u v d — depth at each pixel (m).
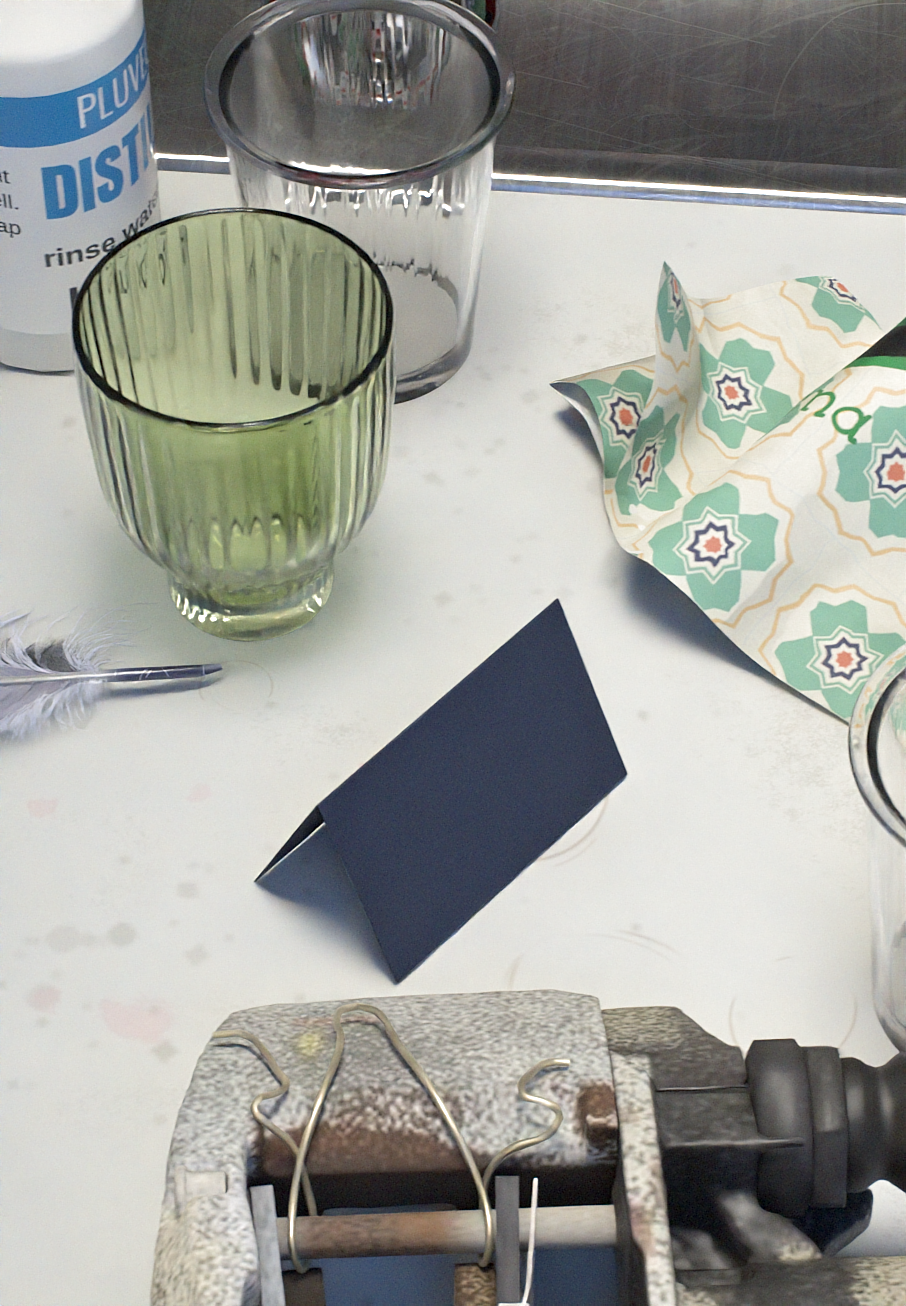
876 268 1.131
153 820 0.994
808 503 1.023
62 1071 0.942
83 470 1.078
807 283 1.102
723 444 1.072
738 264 1.132
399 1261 0.905
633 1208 0.817
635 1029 0.885
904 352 1.034
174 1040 0.948
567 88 1.448
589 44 1.465
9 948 0.967
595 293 1.125
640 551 1.019
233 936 0.969
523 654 0.970
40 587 1.049
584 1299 0.897
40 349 1.095
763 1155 0.844
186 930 0.970
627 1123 0.839
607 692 1.022
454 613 1.041
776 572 1.021
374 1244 0.841
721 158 1.160
